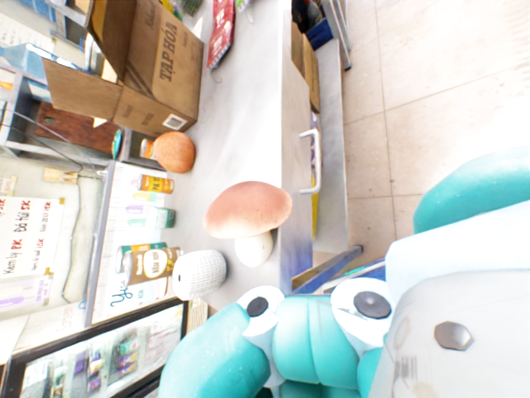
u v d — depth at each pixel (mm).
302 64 696
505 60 581
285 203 185
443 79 681
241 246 201
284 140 257
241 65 342
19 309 1091
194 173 431
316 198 723
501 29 595
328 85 787
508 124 561
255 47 317
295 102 323
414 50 757
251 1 345
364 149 847
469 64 637
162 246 486
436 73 698
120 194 1092
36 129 1048
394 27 821
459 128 635
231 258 291
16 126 1008
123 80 334
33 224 1154
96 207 1404
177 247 434
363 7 936
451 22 685
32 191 1163
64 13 1146
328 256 904
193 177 432
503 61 584
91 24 243
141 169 1194
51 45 1276
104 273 1007
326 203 727
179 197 479
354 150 879
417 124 719
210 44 421
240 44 354
